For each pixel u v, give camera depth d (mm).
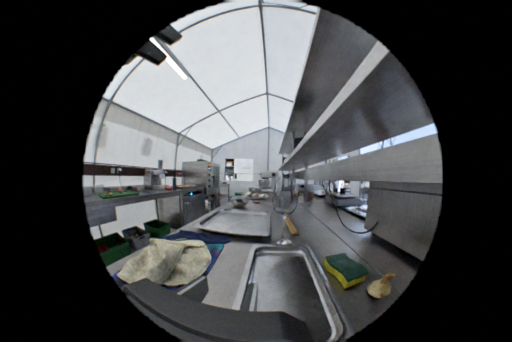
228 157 4268
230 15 440
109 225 690
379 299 77
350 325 52
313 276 210
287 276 222
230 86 1725
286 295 164
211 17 383
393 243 207
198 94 1598
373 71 76
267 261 284
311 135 393
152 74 738
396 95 90
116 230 805
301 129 1083
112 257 388
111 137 738
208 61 1043
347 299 118
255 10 425
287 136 1316
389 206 264
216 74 1340
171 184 2298
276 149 4161
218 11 336
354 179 323
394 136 233
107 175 725
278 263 275
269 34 817
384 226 271
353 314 77
